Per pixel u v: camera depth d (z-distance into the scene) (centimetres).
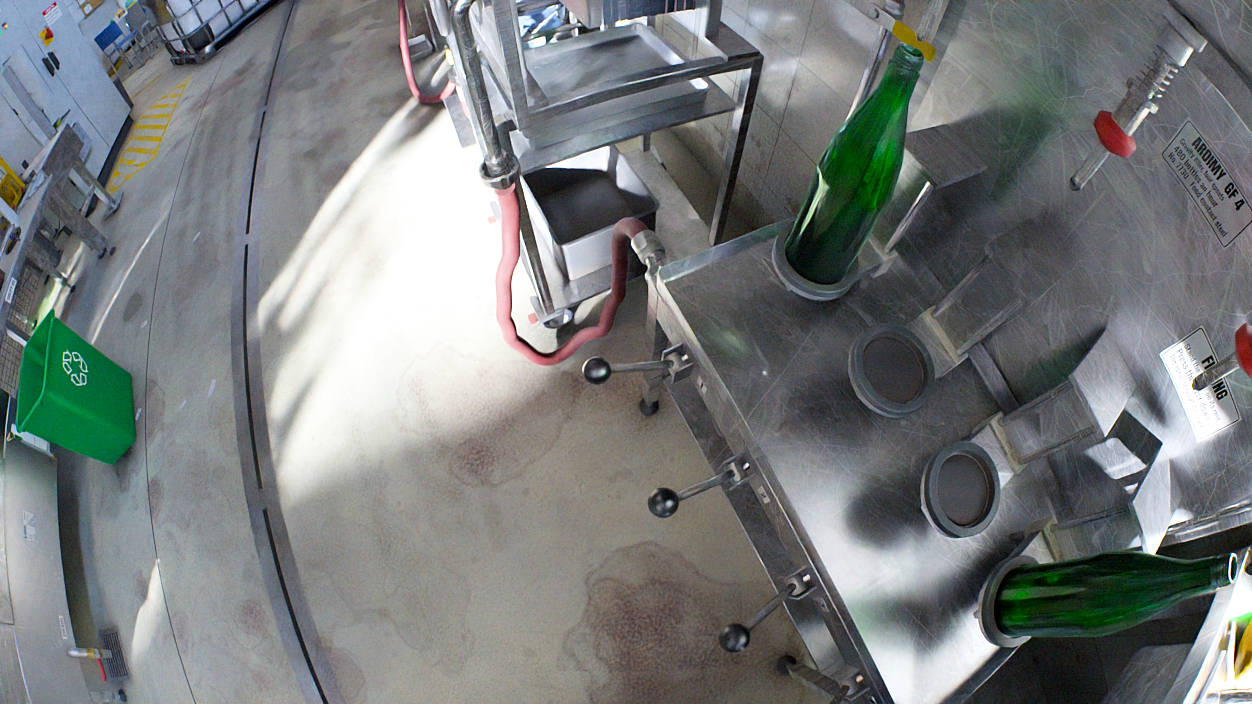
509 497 109.4
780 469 56.9
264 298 133.8
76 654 52.0
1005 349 56.1
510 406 119.2
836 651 75.9
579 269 116.8
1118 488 39.2
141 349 125.3
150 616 83.3
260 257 141.5
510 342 106.5
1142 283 31.2
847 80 79.4
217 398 118.0
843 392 61.1
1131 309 33.6
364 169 157.6
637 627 96.6
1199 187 20.1
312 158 163.0
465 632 95.0
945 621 47.0
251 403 117.8
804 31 82.2
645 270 121.1
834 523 53.8
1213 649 15.2
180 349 125.4
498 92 88.2
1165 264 27.4
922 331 55.4
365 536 103.7
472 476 111.4
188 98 209.8
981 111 44.6
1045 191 40.7
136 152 189.9
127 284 139.9
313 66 199.8
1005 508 52.9
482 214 145.7
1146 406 33.6
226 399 118.0
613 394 120.7
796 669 82.0
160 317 131.5
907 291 68.1
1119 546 31.4
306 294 134.1
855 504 54.7
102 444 95.3
